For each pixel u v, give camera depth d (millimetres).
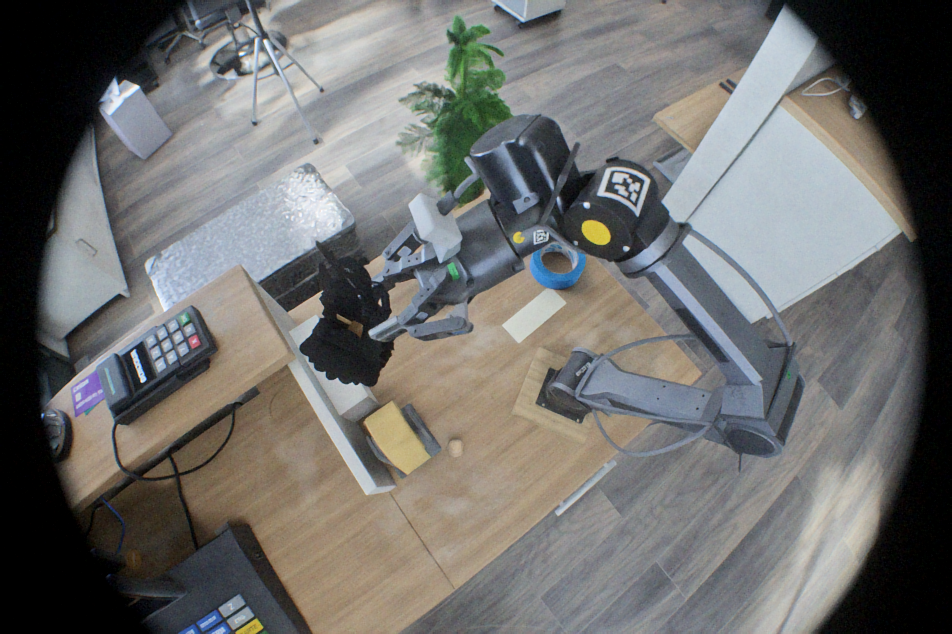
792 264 1466
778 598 1390
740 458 410
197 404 523
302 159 2072
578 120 2247
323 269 392
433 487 685
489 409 737
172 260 1438
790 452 1608
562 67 2424
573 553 1451
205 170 2035
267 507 659
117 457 484
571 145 2171
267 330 566
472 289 363
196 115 2195
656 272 299
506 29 2557
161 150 2090
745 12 2931
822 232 1287
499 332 792
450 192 302
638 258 292
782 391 339
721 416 363
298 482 677
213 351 530
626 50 2535
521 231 340
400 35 2496
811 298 1891
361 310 442
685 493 1540
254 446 695
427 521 665
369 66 2366
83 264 1444
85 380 523
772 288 1611
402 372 756
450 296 367
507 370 765
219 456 685
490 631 1345
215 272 1425
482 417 731
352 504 669
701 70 2511
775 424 333
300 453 695
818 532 1484
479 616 1362
